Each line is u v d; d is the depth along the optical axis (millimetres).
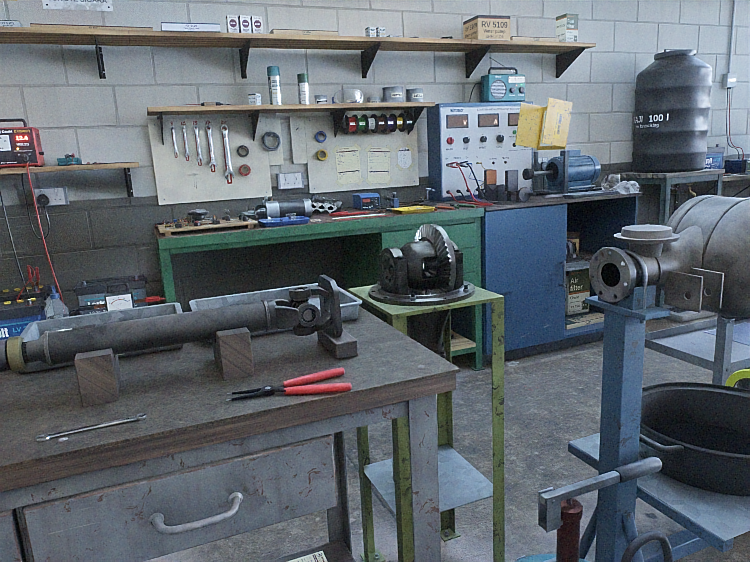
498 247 3023
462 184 3440
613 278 1225
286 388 841
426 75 3412
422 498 964
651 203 4277
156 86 2873
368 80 3281
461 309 3309
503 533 1520
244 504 840
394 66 3326
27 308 2325
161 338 895
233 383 898
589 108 3904
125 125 2854
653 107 3726
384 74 3312
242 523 845
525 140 3426
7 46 2611
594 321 3523
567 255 3477
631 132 4085
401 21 3295
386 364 944
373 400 865
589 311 3783
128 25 2779
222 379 917
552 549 1712
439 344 1461
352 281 3246
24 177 2729
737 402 1503
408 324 1408
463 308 3286
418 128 3453
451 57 3450
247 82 3034
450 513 1808
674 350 1925
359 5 3185
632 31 3924
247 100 3050
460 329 3350
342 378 894
